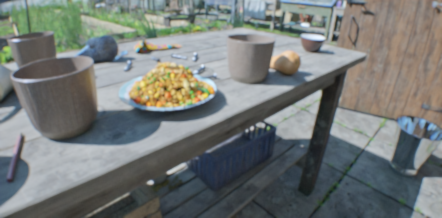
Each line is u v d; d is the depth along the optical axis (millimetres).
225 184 1017
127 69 673
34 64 378
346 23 1962
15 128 386
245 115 496
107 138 375
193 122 429
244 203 942
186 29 4898
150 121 427
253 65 576
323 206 1223
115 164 321
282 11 6094
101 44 712
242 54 566
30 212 253
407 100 1961
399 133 1369
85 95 359
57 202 274
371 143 1755
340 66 800
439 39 1667
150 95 449
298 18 8285
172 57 818
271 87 595
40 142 355
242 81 609
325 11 5292
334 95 1014
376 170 1477
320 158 1178
